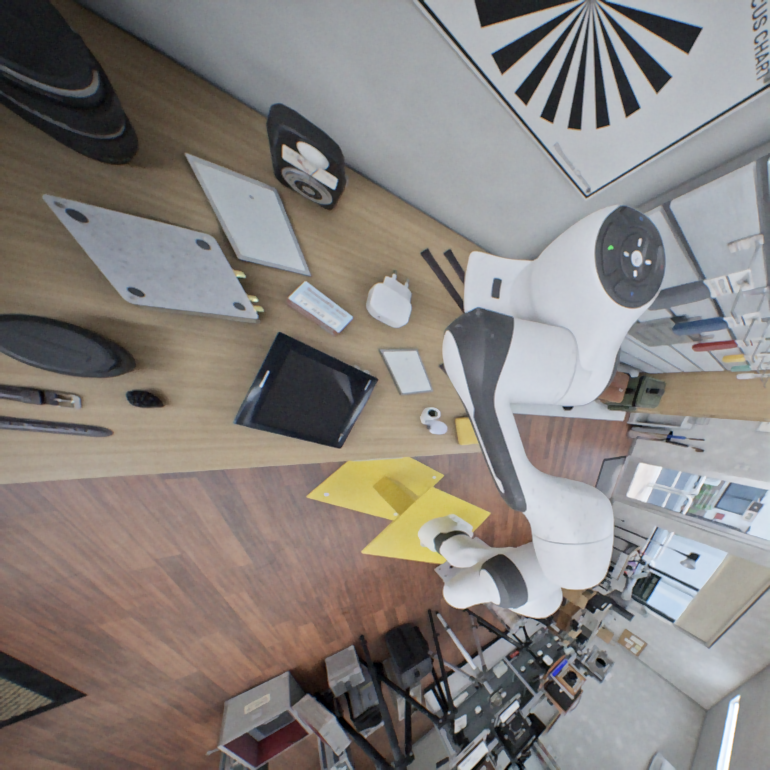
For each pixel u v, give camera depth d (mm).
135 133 215
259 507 992
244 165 271
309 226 319
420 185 340
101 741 1000
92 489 719
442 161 303
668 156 274
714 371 1285
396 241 378
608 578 4175
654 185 310
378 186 342
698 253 398
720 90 213
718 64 198
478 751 1285
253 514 989
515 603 333
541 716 3287
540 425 1890
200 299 272
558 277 185
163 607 938
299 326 352
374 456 500
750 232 346
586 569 283
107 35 207
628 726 3263
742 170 266
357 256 359
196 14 199
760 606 2699
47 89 166
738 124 240
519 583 332
